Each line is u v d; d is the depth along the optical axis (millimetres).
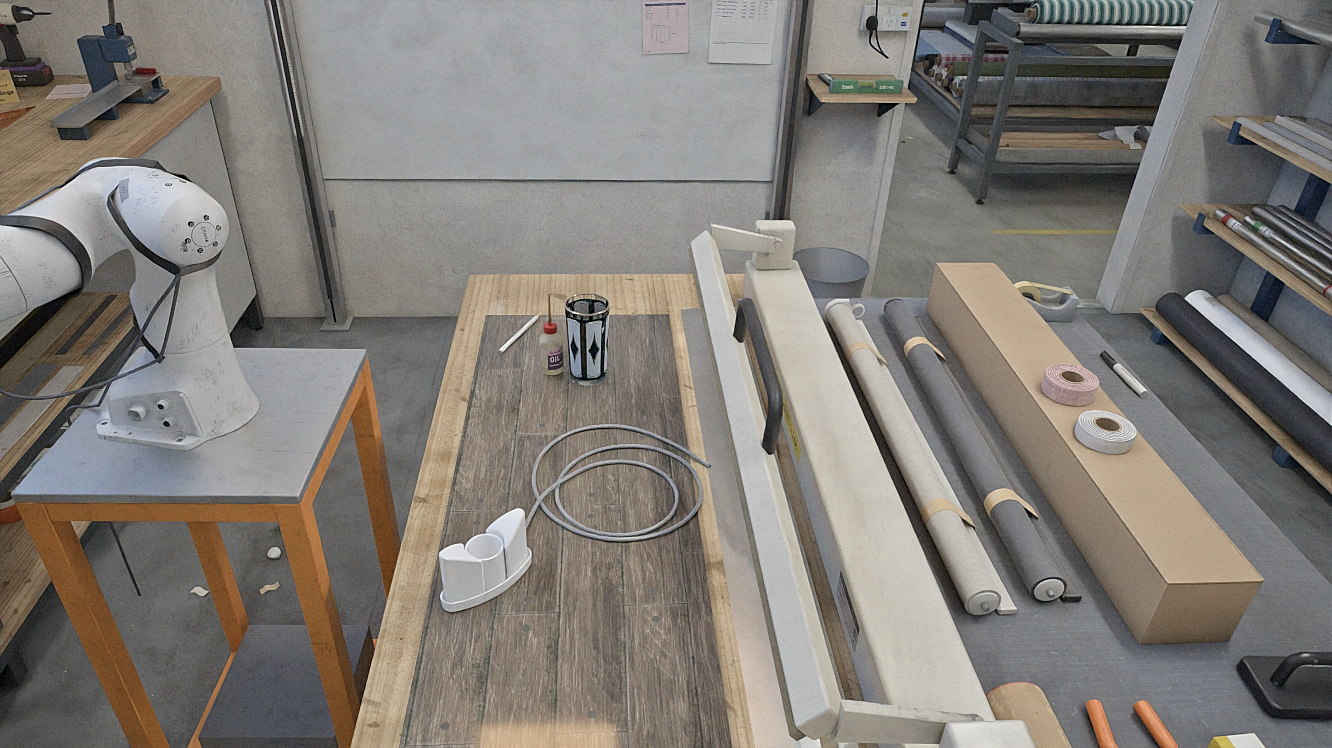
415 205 3170
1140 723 1051
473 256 3289
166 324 1237
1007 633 1159
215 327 1286
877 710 766
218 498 1230
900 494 1384
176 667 2042
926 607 984
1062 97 5081
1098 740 1016
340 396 1432
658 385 1467
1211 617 1128
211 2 2773
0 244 1042
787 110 2983
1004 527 1278
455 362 1514
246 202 3129
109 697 1454
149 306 1220
